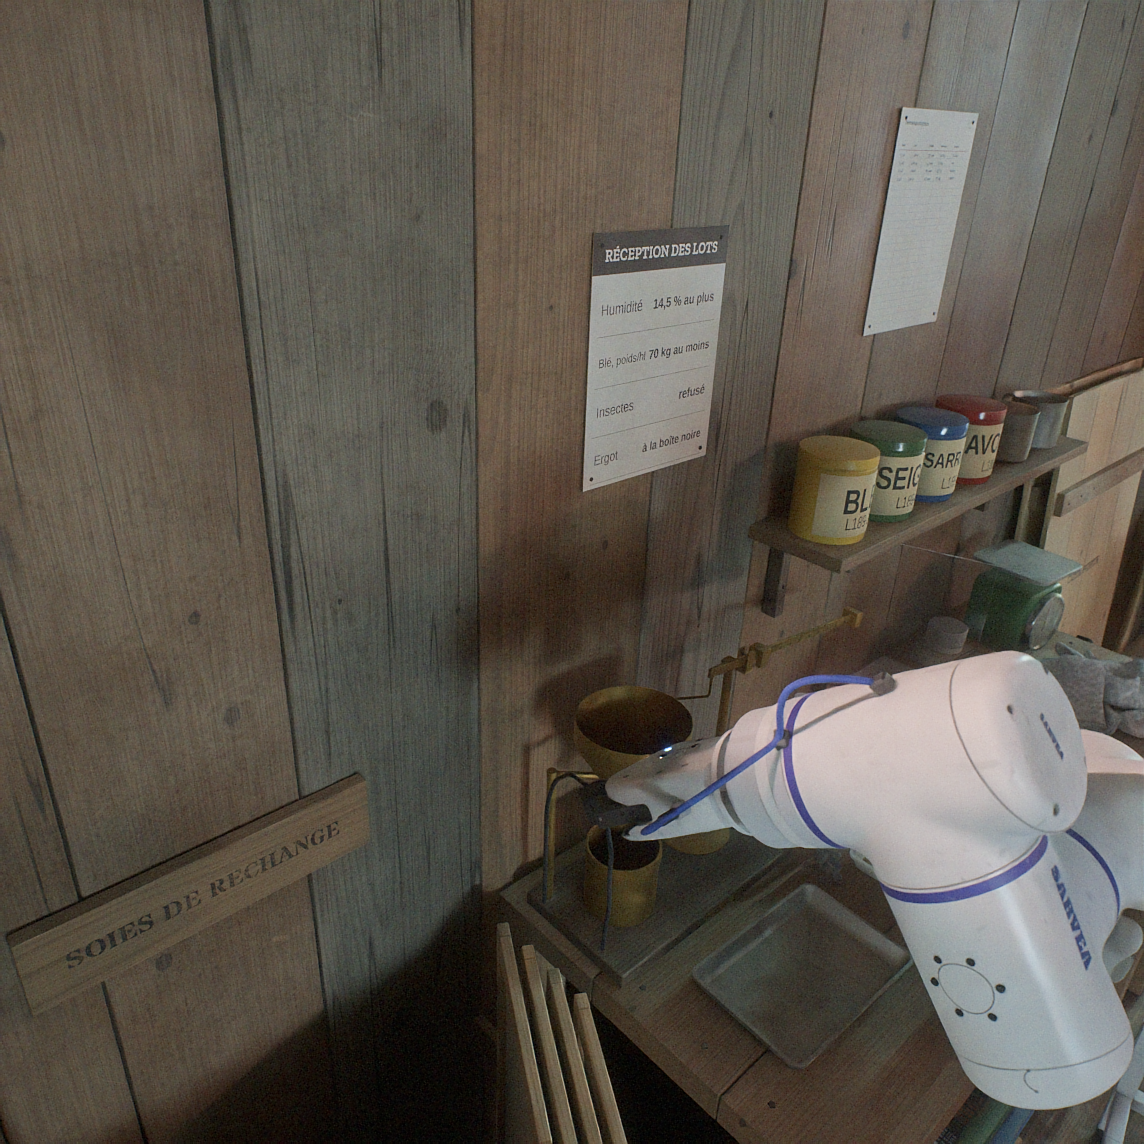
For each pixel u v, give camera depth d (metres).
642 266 0.953
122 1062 0.860
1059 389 1.863
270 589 0.790
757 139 1.011
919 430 1.292
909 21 1.123
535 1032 0.963
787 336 1.178
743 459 1.208
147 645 0.731
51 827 0.729
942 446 1.329
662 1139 1.154
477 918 1.158
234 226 0.666
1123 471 2.083
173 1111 0.923
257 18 0.626
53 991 0.759
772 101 1.006
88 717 0.718
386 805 0.976
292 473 0.764
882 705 0.526
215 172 0.643
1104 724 1.506
